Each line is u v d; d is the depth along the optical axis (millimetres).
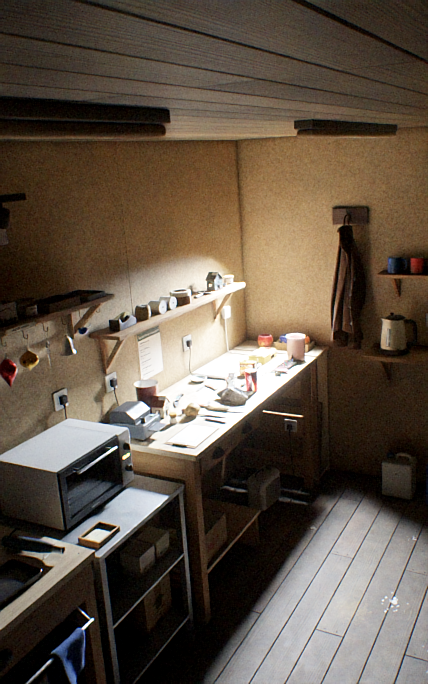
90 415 3134
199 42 648
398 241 3947
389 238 3967
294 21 573
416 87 1276
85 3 468
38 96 1042
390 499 4140
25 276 2696
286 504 4153
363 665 2818
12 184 2599
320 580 3395
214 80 968
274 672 2808
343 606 3192
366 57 822
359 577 3402
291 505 4138
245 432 3288
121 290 3278
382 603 3194
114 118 1293
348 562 3529
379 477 4426
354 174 3961
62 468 2443
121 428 2774
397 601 3203
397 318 3862
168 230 3617
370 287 4101
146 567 2726
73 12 491
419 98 1569
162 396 3278
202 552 3029
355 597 3251
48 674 2096
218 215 4108
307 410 4168
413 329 3867
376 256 4032
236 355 4253
